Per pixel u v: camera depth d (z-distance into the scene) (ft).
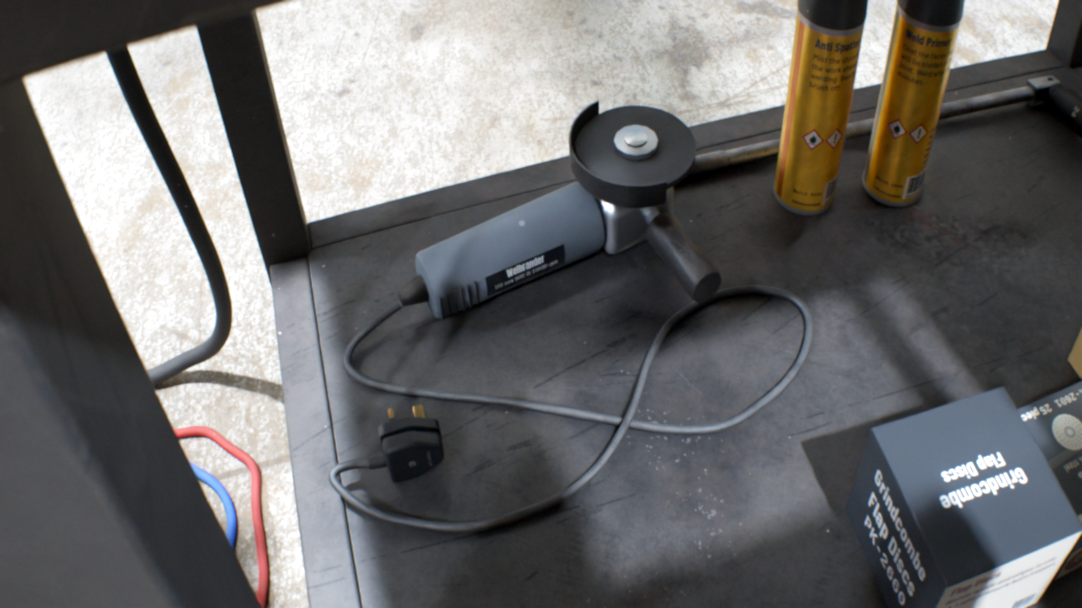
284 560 3.229
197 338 3.925
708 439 2.504
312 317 2.865
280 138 2.746
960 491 1.984
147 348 3.902
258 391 3.724
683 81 4.918
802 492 2.379
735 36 5.181
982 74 3.534
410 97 4.946
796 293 2.823
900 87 2.779
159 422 0.711
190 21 0.403
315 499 2.446
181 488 0.735
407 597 2.253
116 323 0.647
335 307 2.885
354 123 4.828
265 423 3.620
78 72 5.385
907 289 2.809
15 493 0.528
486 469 2.482
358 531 2.378
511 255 2.758
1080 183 3.094
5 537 0.550
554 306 2.841
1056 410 2.320
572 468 2.470
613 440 2.471
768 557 2.267
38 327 0.486
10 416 0.490
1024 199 3.049
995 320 2.708
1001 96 3.325
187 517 0.732
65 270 0.553
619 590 2.237
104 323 0.617
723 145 3.291
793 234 2.987
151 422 0.687
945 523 1.936
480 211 3.130
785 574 2.234
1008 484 1.983
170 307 4.052
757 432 2.508
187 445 3.566
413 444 2.361
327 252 3.044
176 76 5.250
